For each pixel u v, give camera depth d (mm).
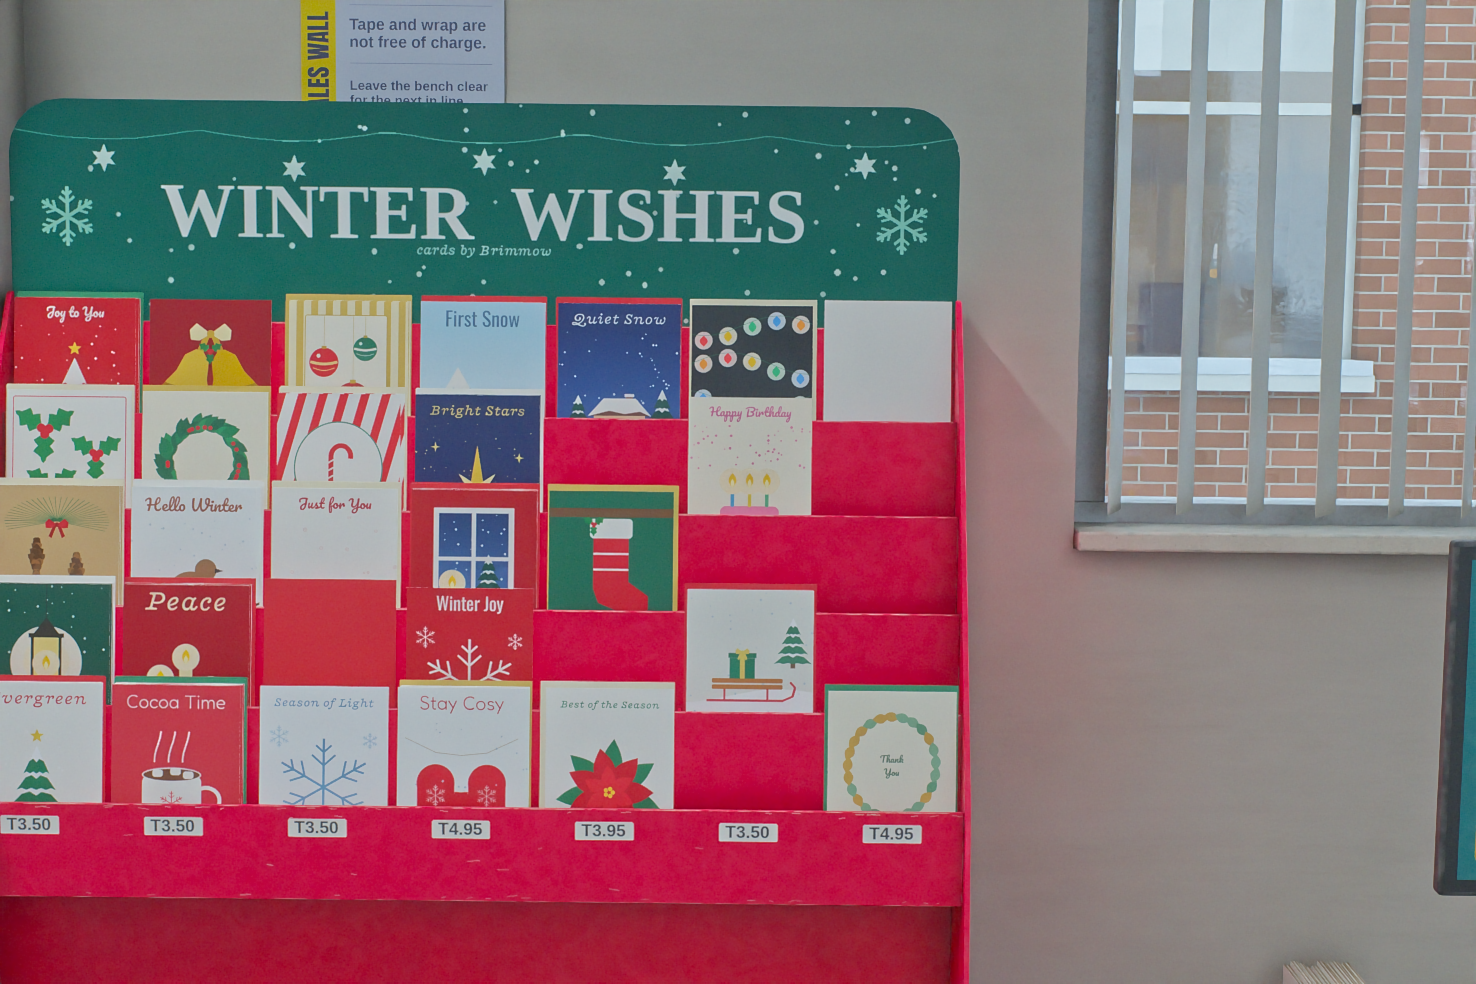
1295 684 2421
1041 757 2431
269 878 2135
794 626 2181
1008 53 2345
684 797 2166
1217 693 2422
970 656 2418
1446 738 1200
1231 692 2422
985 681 2421
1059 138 2355
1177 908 2449
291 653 2184
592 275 2273
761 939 2249
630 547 2211
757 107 2254
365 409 2233
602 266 2272
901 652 2190
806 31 2343
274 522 2209
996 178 2360
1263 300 2408
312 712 2147
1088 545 2382
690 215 2266
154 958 2252
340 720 2146
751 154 2259
